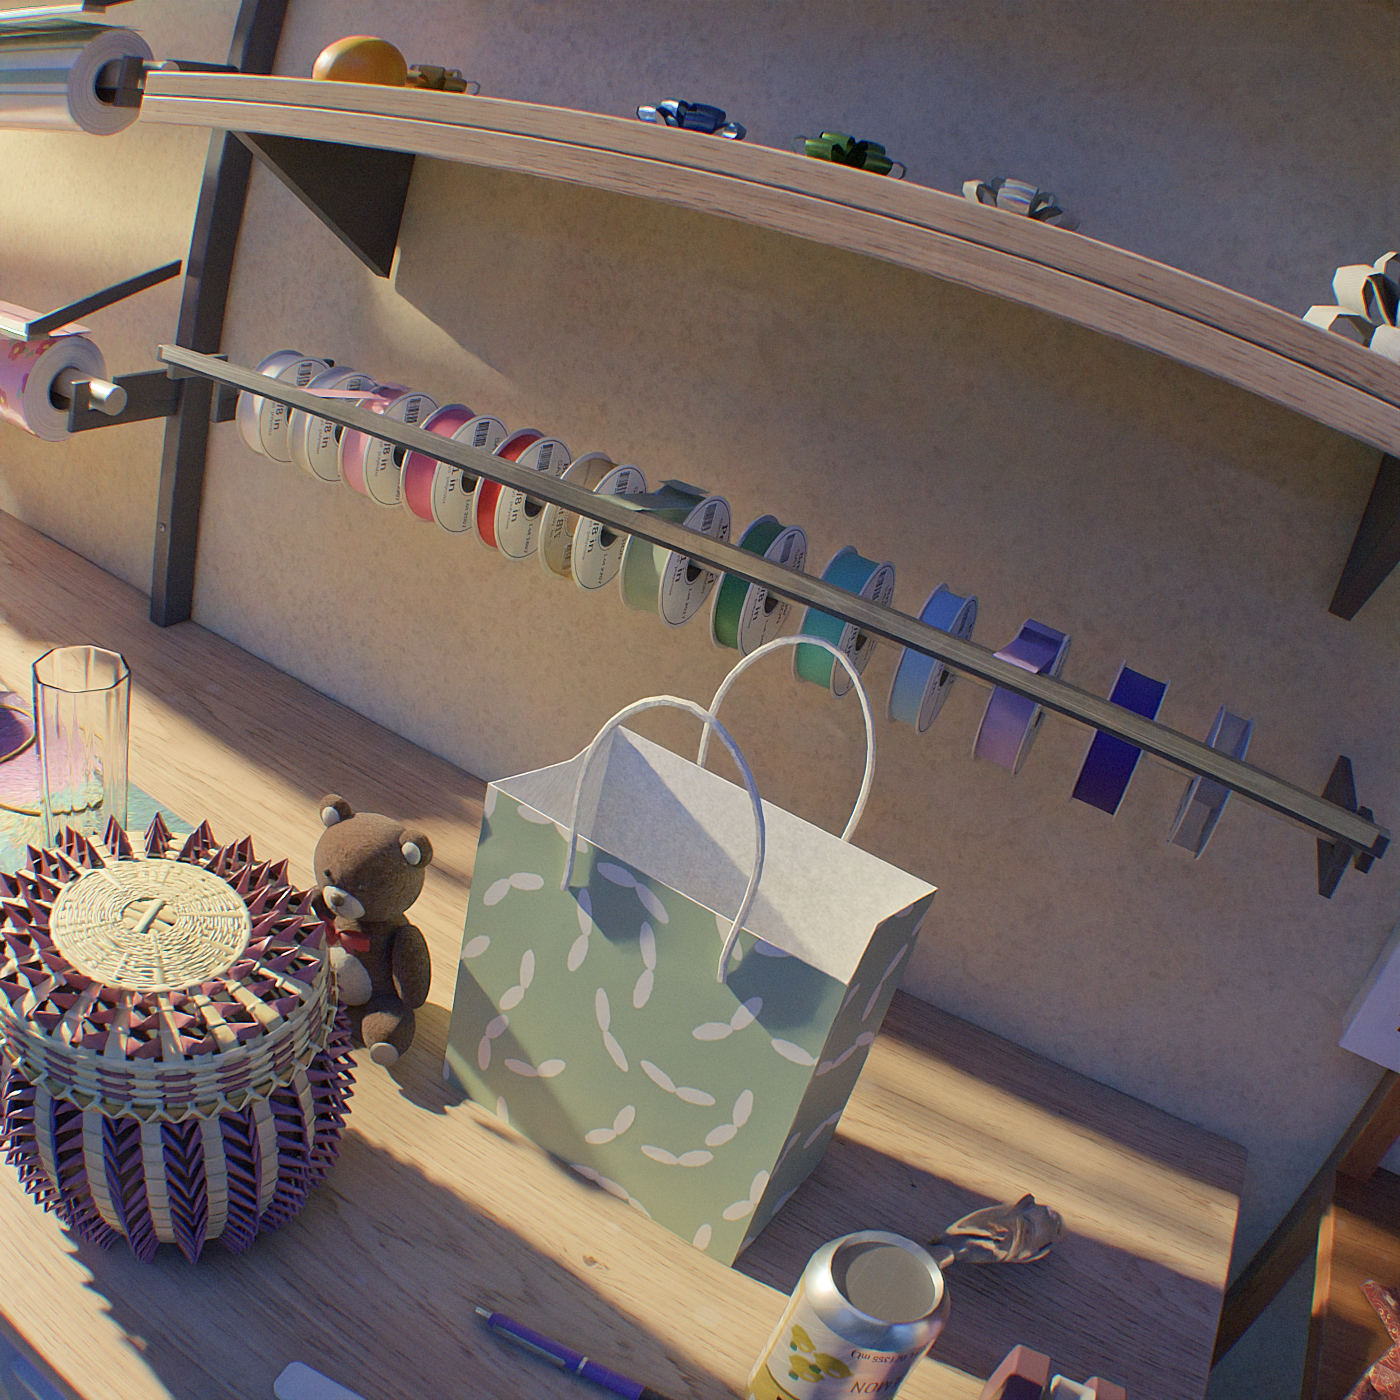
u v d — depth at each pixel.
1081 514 0.699
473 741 0.970
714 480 0.806
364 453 0.754
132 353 1.044
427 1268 0.534
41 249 1.079
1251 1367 0.803
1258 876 0.708
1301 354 0.422
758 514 0.798
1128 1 0.581
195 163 0.941
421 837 0.633
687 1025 0.551
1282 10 0.539
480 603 0.926
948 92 0.652
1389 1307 0.570
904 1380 0.450
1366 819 0.497
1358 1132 0.688
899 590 0.769
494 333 0.850
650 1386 0.502
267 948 0.481
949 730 0.781
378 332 0.898
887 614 0.570
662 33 0.720
